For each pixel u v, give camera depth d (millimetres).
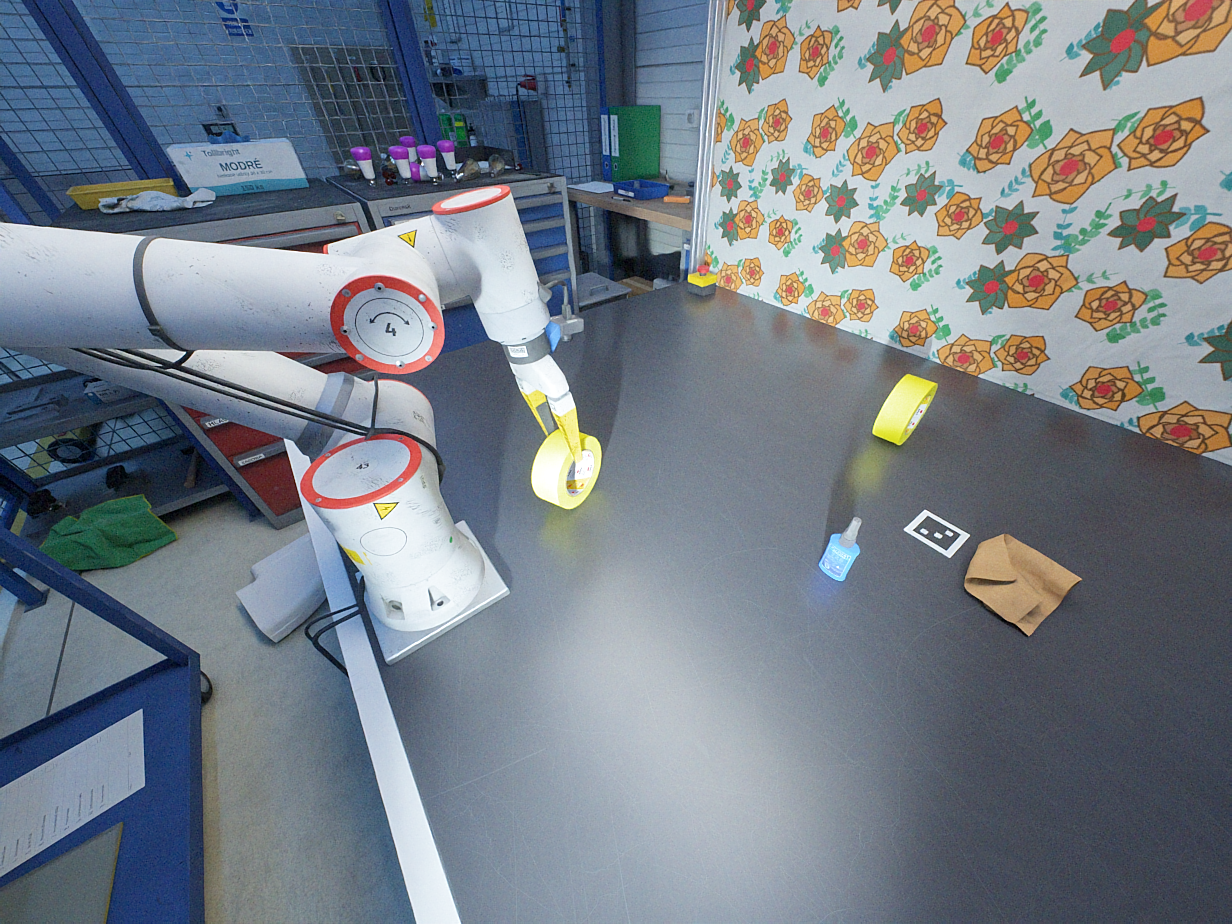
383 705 486
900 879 370
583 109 2728
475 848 390
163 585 1481
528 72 3000
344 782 1046
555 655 522
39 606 1425
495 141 3262
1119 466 759
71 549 1458
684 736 455
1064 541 638
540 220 1665
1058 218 794
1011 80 768
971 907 357
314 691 1207
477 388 999
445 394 982
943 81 837
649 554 633
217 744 1112
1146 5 634
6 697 1210
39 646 1322
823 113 1020
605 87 2215
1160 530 650
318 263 320
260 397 425
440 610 530
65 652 1306
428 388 1003
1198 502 691
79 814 889
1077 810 403
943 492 719
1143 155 692
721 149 1266
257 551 1584
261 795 1029
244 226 1180
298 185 1509
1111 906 356
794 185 1144
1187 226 687
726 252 1407
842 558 567
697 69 2022
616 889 368
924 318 1036
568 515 695
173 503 1572
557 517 692
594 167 2571
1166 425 797
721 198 1336
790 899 362
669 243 2634
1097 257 776
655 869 378
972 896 361
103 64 1309
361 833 973
